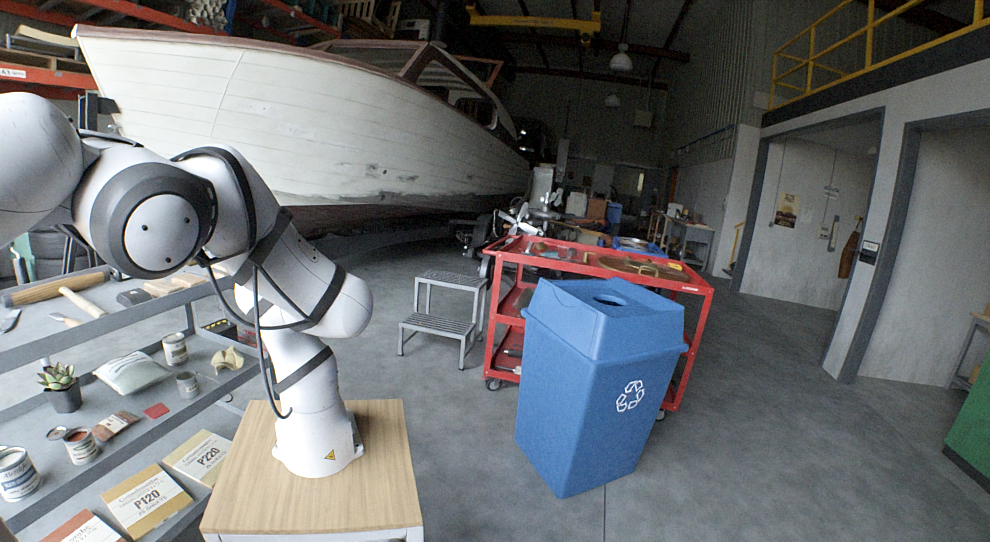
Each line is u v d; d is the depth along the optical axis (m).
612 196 17.118
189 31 2.894
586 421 1.286
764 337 3.644
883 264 2.347
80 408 0.731
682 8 7.729
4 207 0.141
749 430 1.976
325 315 0.505
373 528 0.523
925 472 1.462
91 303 0.658
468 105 12.372
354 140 2.612
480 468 1.560
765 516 1.315
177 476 0.977
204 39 1.485
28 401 0.639
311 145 2.368
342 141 2.536
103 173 0.206
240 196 0.337
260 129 2.043
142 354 0.979
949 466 1.480
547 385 1.466
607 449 1.420
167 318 2.280
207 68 1.605
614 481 1.551
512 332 2.757
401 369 2.289
